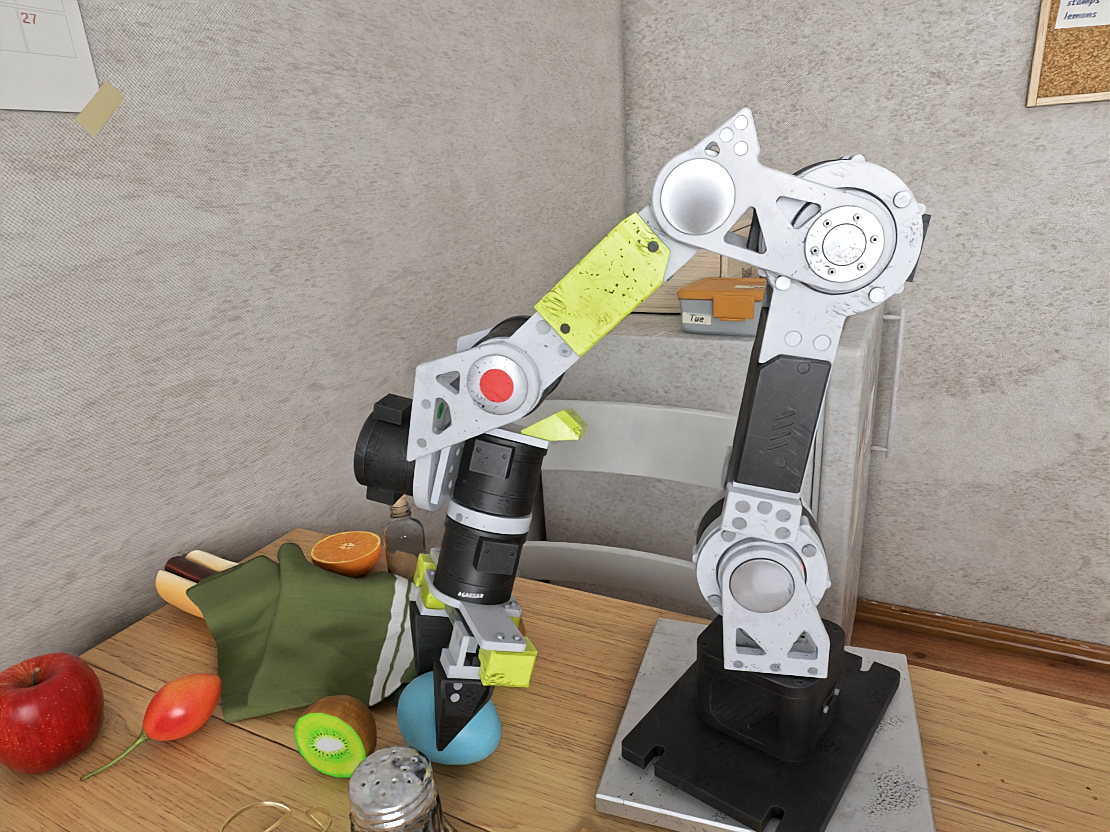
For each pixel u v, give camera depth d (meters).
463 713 0.439
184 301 0.719
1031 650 1.640
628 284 0.381
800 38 1.468
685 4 1.545
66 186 0.610
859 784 0.436
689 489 1.281
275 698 0.547
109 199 0.644
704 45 1.554
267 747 0.518
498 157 1.210
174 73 0.686
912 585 1.731
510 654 0.411
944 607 1.713
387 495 0.488
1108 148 1.303
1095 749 0.470
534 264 1.358
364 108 0.917
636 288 0.381
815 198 0.342
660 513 1.325
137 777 0.499
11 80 0.565
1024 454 1.528
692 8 1.541
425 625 0.514
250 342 0.795
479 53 1.131
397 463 0.460
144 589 0.711
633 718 0.500
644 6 1.584
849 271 0.348
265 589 0.634
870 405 1.395
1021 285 1.432
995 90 1.350
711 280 1.297
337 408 0.927
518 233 1.294
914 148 1.439
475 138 1.144
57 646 0.641
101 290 0.645
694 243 0.361
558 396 1.344
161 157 0.683
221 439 0.774
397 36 0.959
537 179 1.336
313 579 0.637
